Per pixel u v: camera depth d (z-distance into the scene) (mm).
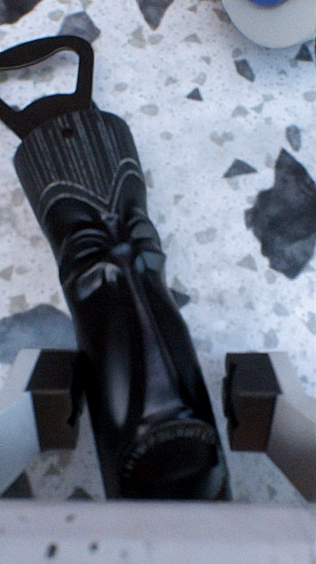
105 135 112
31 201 115
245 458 130
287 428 89
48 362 99
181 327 103
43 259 134
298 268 142
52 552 53
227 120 149
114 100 146
